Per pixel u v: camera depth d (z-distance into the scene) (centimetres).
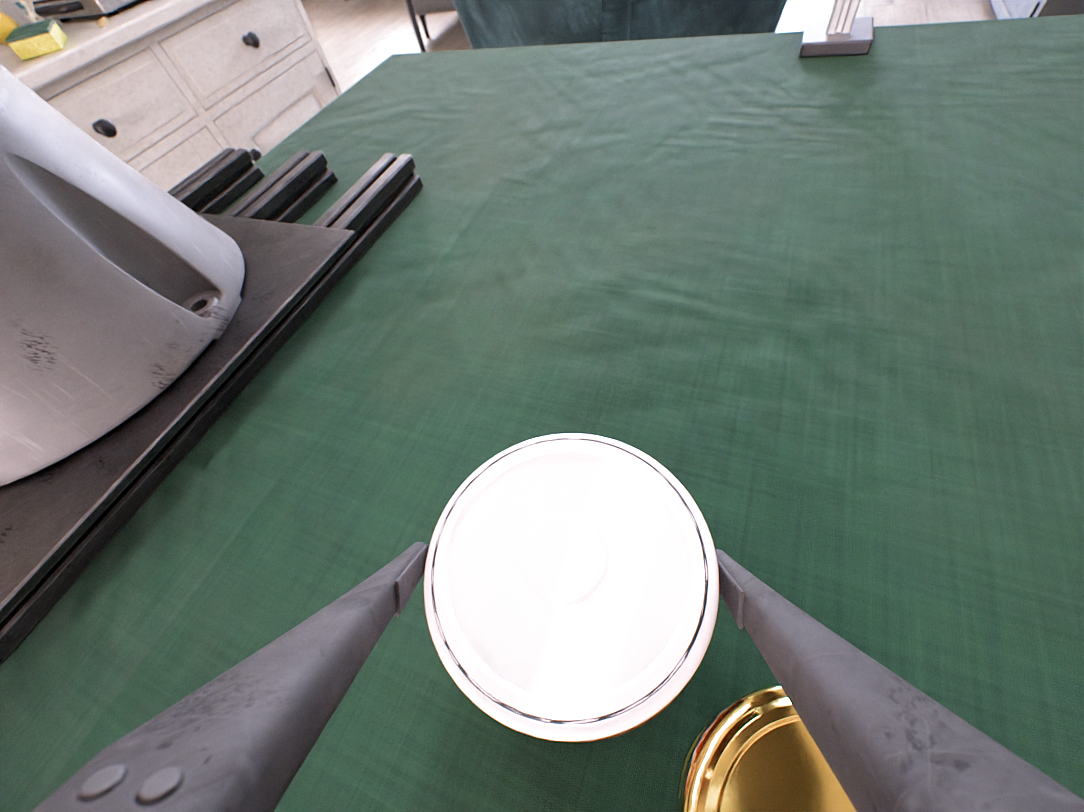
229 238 33.2
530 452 15.0
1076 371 21.6
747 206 32.8
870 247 28.5
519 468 14.8
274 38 119.3
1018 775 6.0
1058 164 30.0
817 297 26.8
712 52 48.8
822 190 32.4
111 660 21.2
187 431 27.3
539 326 29.2
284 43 122.0
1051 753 14.5
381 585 11.4
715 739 11.1
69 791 5.9
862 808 6.7
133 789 5.9
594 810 15.4
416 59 63.3
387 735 17.7
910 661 16.4
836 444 21.5
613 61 51.8
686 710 16.6
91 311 23.0
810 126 37.4
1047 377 21.7
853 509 19.7
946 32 42.8
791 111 39.3
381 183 37.5
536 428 24.7
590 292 30.3
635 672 11.1
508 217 37.0
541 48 57.9
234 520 24.5
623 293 29.7
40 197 21.7
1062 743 14.6
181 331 26.1
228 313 28.7
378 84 60.0
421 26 327.2
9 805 18.4
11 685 21.3
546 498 14.1
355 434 26.5
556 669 11.4
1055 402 20.9
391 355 29.9
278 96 123.6
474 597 12.7
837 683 7.9
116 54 91.5
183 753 6.4
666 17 112.7
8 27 92.0
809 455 21.4
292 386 29.7
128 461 23.3
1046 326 23.2
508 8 116.7
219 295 28.8
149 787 5.8
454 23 318.3
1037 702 15.2
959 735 6.7
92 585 23.6
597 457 14.6
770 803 10.3
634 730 16.5
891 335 24.5
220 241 31.0
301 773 17.4
